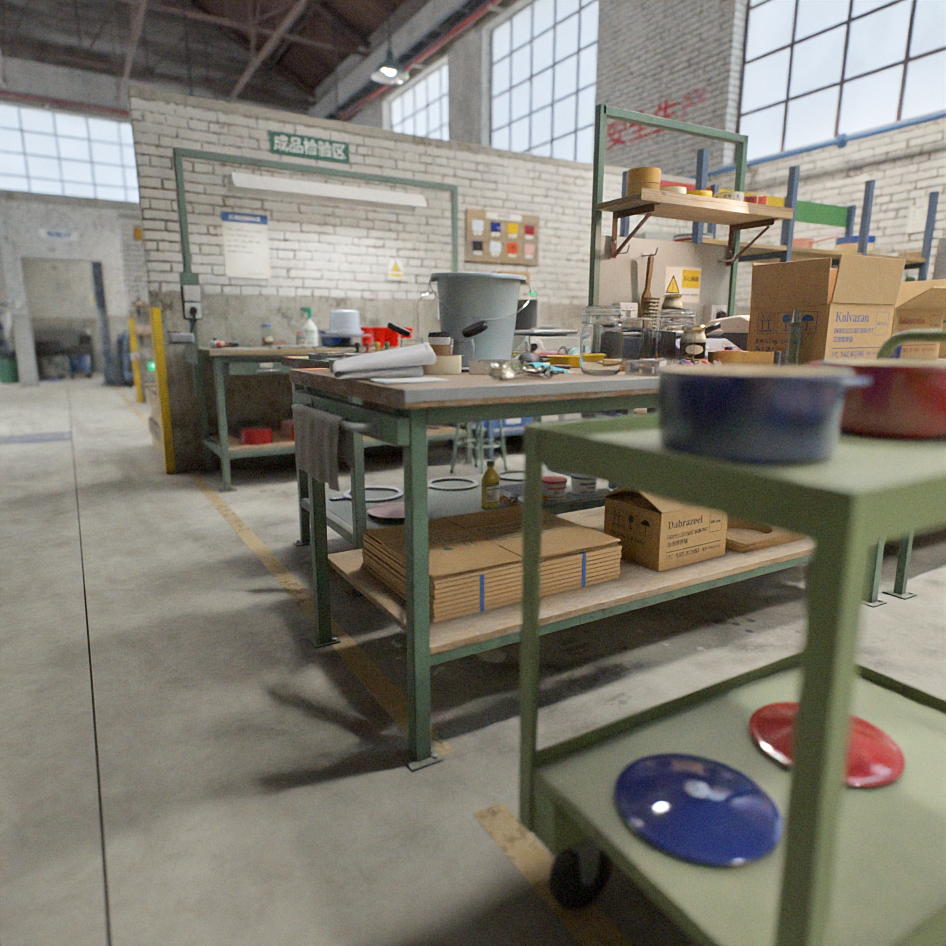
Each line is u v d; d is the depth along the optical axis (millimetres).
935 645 2125
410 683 1509
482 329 1835
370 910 1151
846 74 5797
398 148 5041
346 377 1528
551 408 1551
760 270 2182
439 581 1608
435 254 5338
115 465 4896
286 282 4793
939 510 671
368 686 1861
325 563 2071
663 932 1112
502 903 1164
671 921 1132
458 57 10667
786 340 2139
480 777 1486
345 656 2032
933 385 975
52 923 1134
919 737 1218
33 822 1361
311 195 4484
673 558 1989
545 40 9097
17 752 1583
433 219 5279
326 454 1547
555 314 6027
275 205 4668
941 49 5174
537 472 989
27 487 4211
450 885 1201
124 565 2821
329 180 4825
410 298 5294
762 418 795
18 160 14262
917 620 2306
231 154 4113
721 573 1972
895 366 987
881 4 5521
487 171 5446
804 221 4050
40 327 14750
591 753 1162
